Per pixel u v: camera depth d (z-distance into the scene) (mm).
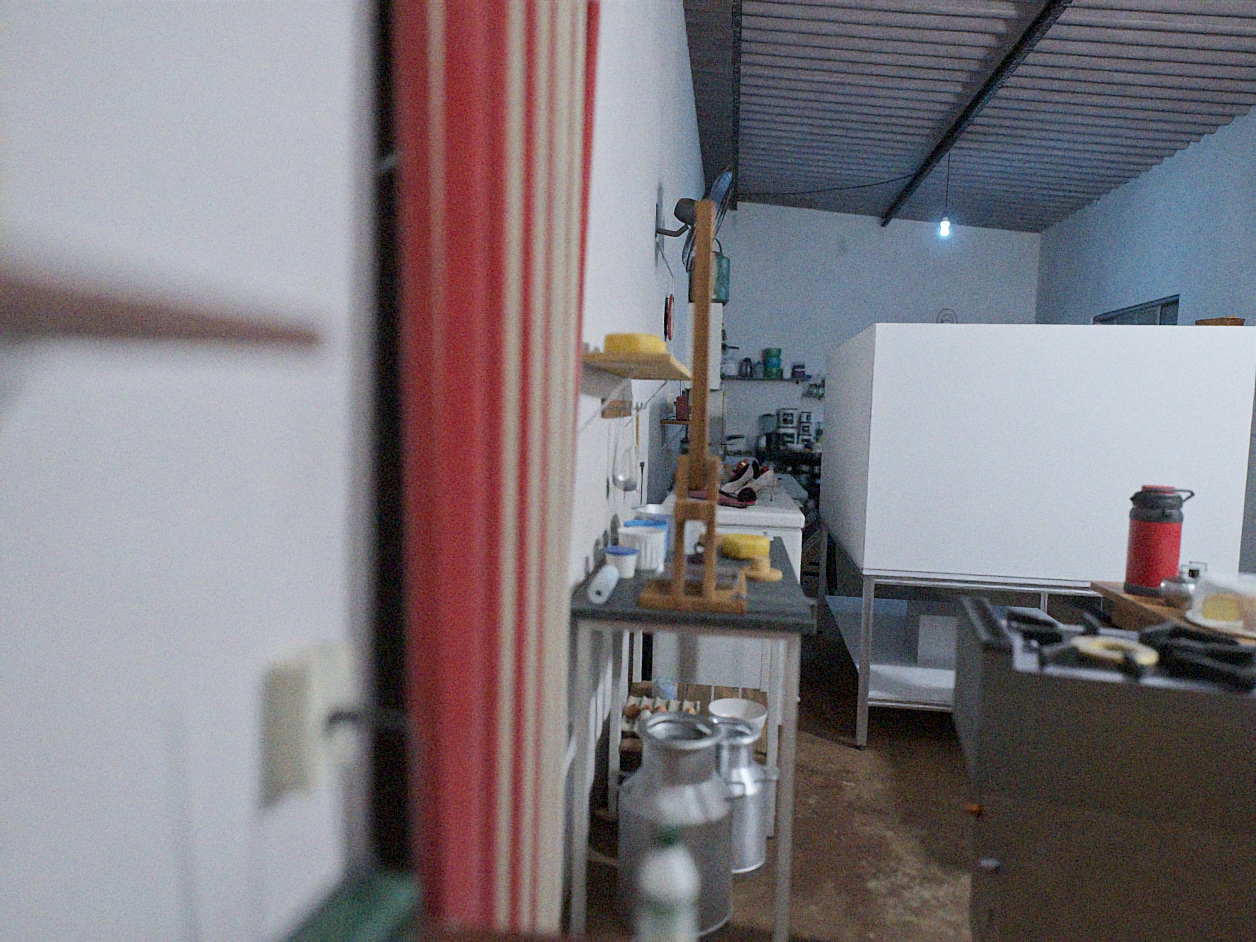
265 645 714
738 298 9382
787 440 9173
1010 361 3027
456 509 949
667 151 4317
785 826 1919
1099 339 2981
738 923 2120
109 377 526
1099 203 7520
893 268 9145
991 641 1555
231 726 670
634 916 2056
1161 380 2963
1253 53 4709
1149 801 1499
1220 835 1472
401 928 640
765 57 5558
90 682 521
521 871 1248
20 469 464
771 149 7353
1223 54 4737
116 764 546
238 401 661
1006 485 3061
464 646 967
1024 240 8953
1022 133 6227
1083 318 7747
